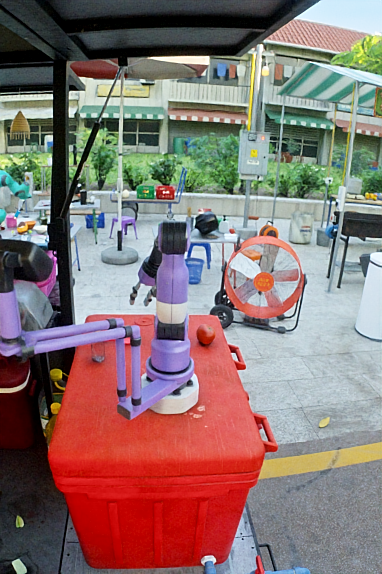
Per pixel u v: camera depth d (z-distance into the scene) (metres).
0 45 1.146
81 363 1.136
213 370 1.148
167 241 0.771
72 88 1.703
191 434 0.895
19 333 0.592
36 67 1.213
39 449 1.515
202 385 1.077
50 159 6.503
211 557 1.012
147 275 1.072
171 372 0.945
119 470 0.816
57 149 1.261
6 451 1.479
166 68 4.707
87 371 1.101
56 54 1.053
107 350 1.213
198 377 1.112
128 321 1.401
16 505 1.244
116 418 0.928
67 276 1.427
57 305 1.533
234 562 1.117
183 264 0.827
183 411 0.960
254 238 3.351
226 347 1.277
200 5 0.746
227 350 1.260
